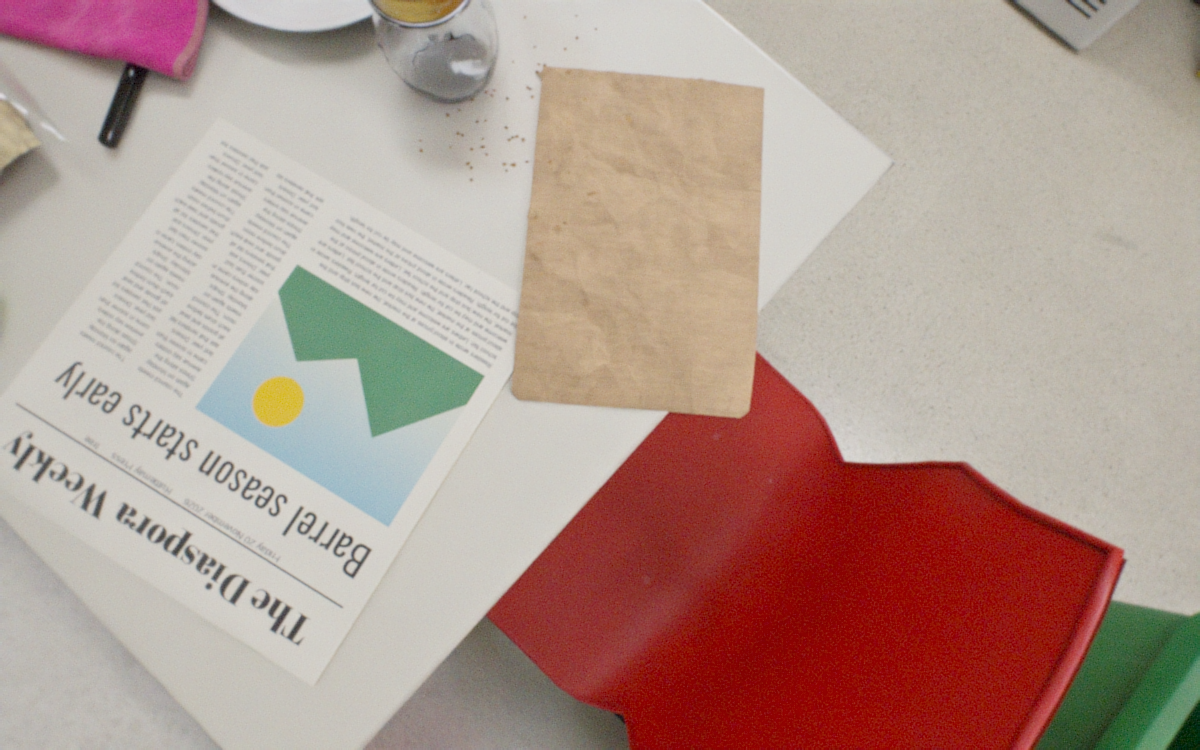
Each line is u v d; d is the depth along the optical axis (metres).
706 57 0.405
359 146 0.386
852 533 0.540
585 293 0.374
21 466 0.343
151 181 0.377
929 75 1.254
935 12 1.278
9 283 0.364
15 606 0.317
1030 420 1.146
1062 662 0.305
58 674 0.304
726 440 0.662
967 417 1.143
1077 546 0.334
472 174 0.385
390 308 0.366
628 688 0.583
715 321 0.375
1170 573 1.111
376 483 0.349
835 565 0.532
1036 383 1.158
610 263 0.378
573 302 0.372
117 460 0.346
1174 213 1.225
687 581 0.635
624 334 0.371
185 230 0.369
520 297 0.368
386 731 0.470
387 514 0.347
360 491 0.348
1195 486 1.138
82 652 0.324
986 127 1.240
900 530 0.485
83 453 0.346
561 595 0.625
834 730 0.394
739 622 0.576
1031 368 1.163
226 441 0.350
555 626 0.615
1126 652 0.397
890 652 0.408
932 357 1.159
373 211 0.375
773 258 0.384
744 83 0.403
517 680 0.756
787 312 1.162
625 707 0.565
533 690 0.770
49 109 0.382
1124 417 1.154
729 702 0.499
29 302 0.362
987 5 1.286
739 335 0.374
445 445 0.354
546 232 0.377
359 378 0.358
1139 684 0.361
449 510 0.352
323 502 0.346
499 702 0.665
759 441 0.658
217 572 0.338
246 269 0.366
